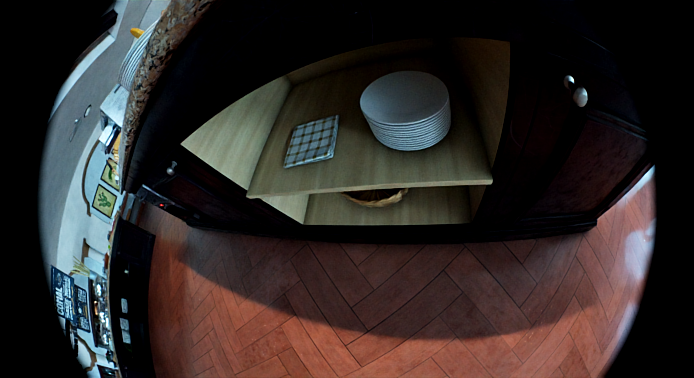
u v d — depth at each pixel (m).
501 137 0.251
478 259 0.658
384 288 0.769
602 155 0.117
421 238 0.708
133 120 0.162
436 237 0.687
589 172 0.178
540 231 0.500
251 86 0.208
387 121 0.370
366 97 0.427
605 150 0.102
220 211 0.850
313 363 0.727
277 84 0.723
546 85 0.114
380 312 0.734
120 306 1.339
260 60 0.171
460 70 0.414
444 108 0.339
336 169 0.500
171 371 1.055
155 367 1.245
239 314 0.987
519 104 0.165
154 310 1.595
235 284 1.085
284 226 0.890
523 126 0.193
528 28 0.062
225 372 0.846
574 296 0.340
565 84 0.088
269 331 0.874
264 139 0.686
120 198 3.331
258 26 0.119
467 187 0.669
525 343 0.404
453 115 0.428
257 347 0.857
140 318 1.592
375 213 0.781
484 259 0.646
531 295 0.485
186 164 0.443
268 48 0.157
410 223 0.711
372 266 0.826
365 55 0.639
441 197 0.699
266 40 0.137
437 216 0.680
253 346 0.867
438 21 0.107
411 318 0.676
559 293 0.403
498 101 0.221
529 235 0.537
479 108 0.346
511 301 0.524
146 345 1.389
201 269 1.298
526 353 0.376
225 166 0.536
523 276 0.536
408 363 0.595
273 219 0.811
